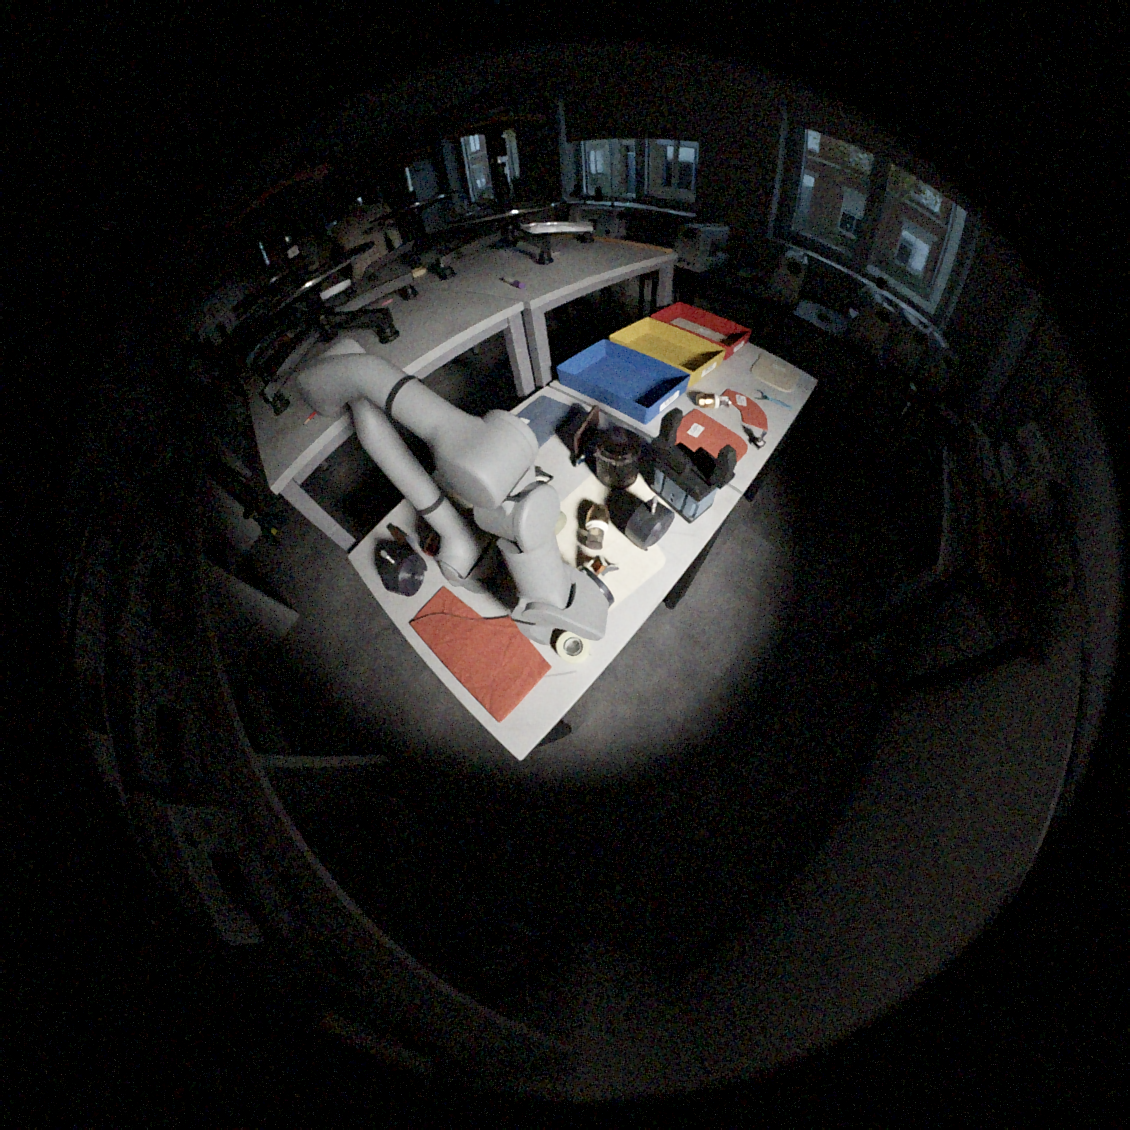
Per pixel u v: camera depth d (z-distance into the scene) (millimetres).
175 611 631
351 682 1289
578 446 738
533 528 328
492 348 2255
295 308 795
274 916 229
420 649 606
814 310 1223
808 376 928
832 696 1192
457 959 736
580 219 1521
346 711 1233
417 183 1619
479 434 259
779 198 975
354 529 1622
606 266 778
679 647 1324
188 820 198
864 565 1427
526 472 319
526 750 530
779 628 1331
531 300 671
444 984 295
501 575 646
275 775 568
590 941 794
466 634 606
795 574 1426
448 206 2141
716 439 784
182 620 637
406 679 1298
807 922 556
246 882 246
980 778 376
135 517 631
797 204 961
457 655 592
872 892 449
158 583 718
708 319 1018
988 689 548
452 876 885
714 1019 318
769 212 1057
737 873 924
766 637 1319
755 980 428
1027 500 429
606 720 1223
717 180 1028
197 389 1250
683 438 786
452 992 279
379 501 1687
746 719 1191
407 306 754
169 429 1198
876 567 1419
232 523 1424
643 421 802
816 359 1725
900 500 1288
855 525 1522
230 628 1028
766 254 1343
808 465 1688
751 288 1280
